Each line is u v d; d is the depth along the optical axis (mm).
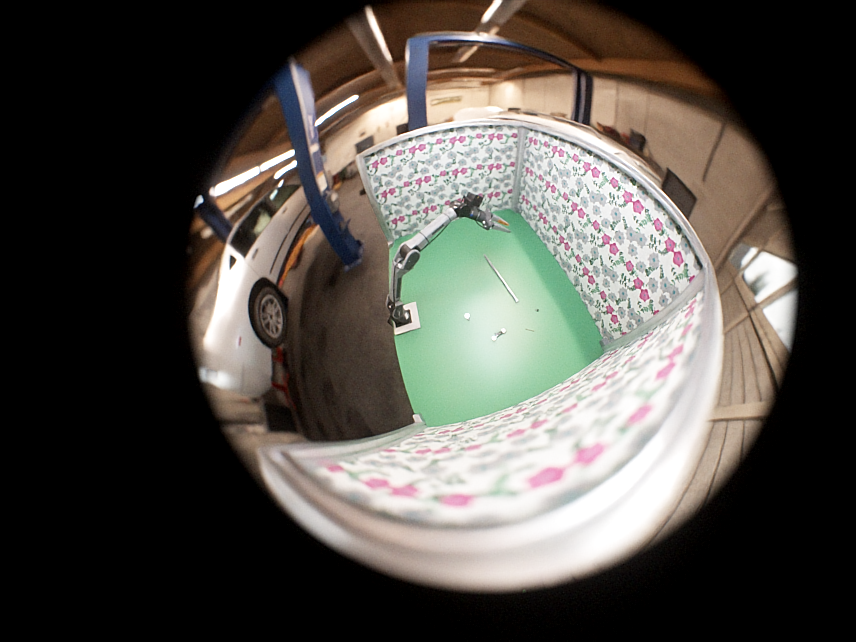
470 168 927
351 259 2029
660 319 370
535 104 3299
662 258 346
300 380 843
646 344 334
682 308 244
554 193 825
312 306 1645
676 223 230
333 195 1196
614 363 431
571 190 693
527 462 132
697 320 107
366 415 1034
